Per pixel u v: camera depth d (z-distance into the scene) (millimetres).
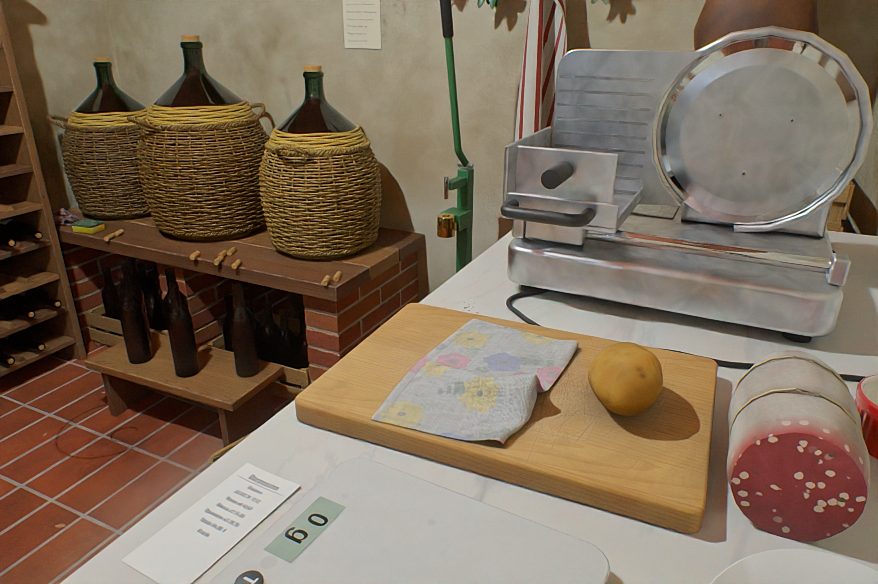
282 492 501
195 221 2181
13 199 2320
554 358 652
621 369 536
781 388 483
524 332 711
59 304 2362
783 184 853
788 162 842
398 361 653
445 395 590
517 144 834
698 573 430
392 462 538
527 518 477
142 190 2457
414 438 538
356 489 480
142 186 2216
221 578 403
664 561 440
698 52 843
